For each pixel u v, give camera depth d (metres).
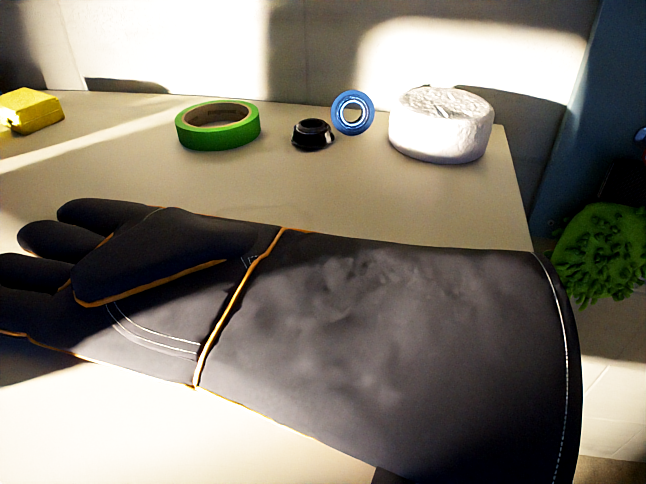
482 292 0.221
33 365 0.213
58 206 0.344
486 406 0.168
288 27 0.481
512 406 0.167
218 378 0.190
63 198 0.355
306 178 0.378
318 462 0.176
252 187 0.365
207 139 0.415
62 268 0.249
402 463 0.159
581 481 0.881
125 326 0.209
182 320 0.210
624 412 0.780
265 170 0.390
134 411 0.194
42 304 0.223
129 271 0.222
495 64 0.444
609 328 0.646
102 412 0.193
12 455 0.171
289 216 0.328
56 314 0.217
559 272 0.522
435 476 0.153
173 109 0.527
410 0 0.426
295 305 0.217
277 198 0.350
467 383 0.178
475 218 0.324
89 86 0.615
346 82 0.507
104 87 0.609
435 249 0.262
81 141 0.455
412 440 0.163
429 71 0.471
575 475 0.895
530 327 0.198
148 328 0.207
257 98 0.554
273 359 0.193
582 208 0.506
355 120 0.459
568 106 0.440
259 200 0.348
